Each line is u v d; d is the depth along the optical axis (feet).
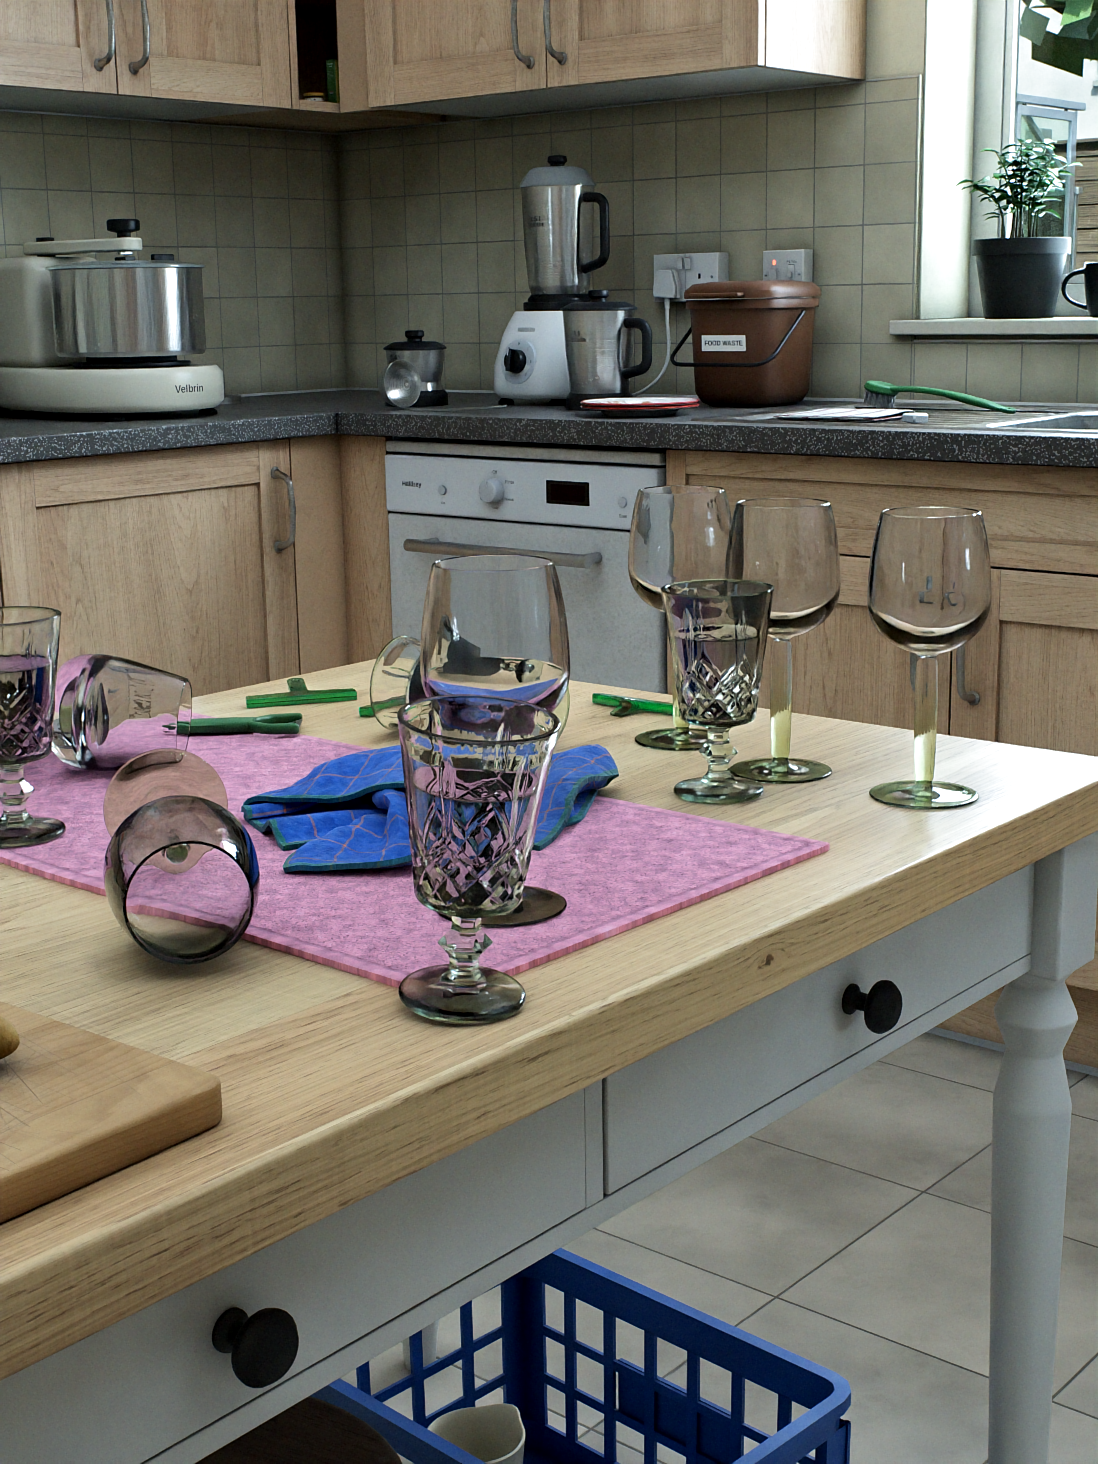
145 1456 2.674
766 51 9.947
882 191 10.720
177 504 10.391
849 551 9.089
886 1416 6.283
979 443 8.415
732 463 9.434
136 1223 2.446
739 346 10.554
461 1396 5.914
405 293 13.215
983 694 8.762
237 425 10.444
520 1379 6.086
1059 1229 4.890
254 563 10.862
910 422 9.280
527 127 12.268
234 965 3.375
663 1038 3.294
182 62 11.048
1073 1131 8.384
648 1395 5.709
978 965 4.459
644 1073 3.481
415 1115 2.828
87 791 4.552
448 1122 2.887
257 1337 2.676
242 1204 2.582
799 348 10.698
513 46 10.754
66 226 11.793
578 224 11.184
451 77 11.269
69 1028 2.916
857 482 8.995
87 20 10.528
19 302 11.000
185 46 11.080
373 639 11.313
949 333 10.533
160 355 10.538
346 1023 3.094
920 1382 6.476
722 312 10.579
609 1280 5.751
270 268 13.070
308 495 11.073
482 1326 6.880
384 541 11.108
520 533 10.363
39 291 10.965
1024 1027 4.740
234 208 12.768
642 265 11.876
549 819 4.122
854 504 9.055
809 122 10.941
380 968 3.306
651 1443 5.733
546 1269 5.946
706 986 3.375
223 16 11.259
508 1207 3.227
